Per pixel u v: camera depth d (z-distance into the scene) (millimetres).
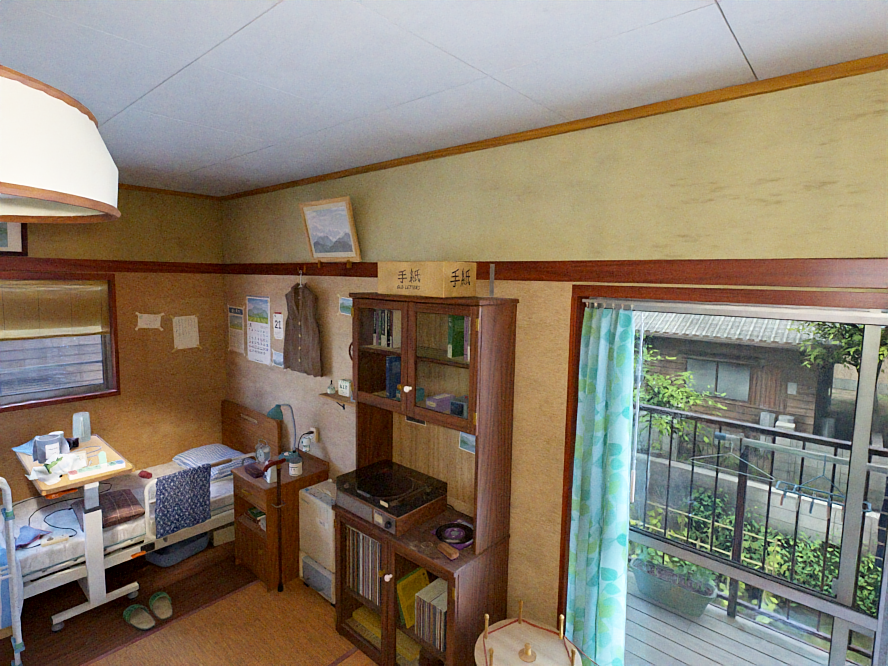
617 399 1818
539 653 1789
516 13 1090
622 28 1146
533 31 1168
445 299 1918
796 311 1443
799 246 1406
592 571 1924
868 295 1306
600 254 1803
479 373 1863
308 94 1604
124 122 1945
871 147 1290
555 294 1937
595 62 1328
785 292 1428
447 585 1881
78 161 554
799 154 1392
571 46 1239
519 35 1188
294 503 2832
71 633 2414
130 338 3435
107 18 1143
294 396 3294
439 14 1100
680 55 1278
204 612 2582
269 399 3525
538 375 2013
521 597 2141
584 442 1893
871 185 1294
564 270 1881
